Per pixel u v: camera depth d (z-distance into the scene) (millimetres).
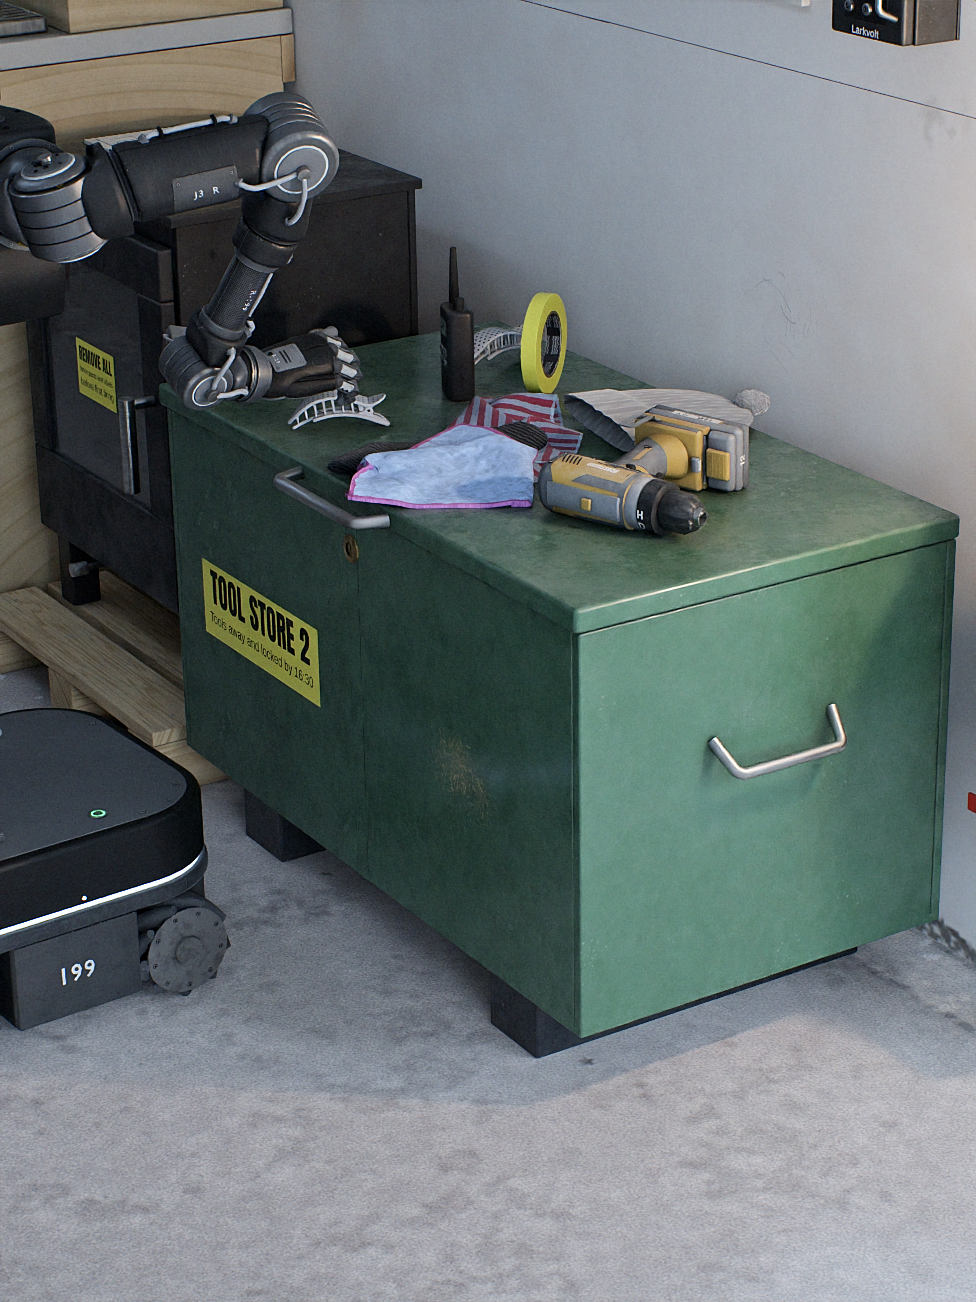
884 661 3277
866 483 3362
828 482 3367
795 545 3179
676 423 3335
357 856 3583
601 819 3128
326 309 3995
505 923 3300
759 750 3218
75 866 3330
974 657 3420
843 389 3521
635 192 3802
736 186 3615
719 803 3211
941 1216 3045
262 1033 3416
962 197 3265
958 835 3518
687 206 3711
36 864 3298
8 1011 3367
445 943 3613
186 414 3706
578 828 3119
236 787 4039
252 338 3948
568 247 3964
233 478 3649
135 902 3389
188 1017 3453
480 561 3158
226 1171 3145
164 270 3850
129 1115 3254
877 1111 3237
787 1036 3391
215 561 3746
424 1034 3408
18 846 3318
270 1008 3470
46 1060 3367
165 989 3473
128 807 3408
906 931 3623
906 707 3317
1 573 4505
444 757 3338
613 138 3818
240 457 3620
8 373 4406
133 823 3371
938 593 3288
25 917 3311
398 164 4301
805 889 3322
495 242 4120
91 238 3095
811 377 3569
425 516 3282
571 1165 3146
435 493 3338
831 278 3494
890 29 3179
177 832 3406
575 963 3186
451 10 4086
